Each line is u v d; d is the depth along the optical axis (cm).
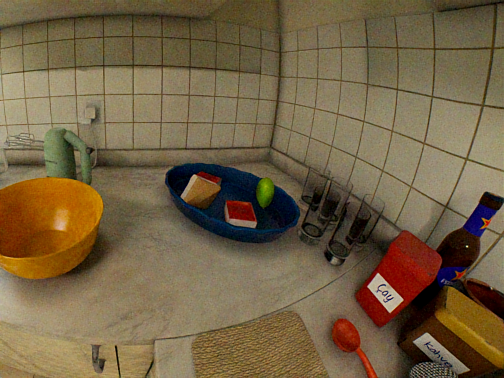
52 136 48.7
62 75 65.7
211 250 32.8
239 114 68.6
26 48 62.7
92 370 32.9
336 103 37.8
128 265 30.9
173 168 58.2
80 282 27.1
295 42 51.5
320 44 40.1
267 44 60.4
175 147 72.6
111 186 58.8
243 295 22.2
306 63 48.3
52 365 32.0
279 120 66.3
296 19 48.5
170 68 64.7
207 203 43.7
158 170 69.2
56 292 24.8
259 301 20.3
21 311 20.5
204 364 13.1
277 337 13.3
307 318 13.8
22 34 61.3
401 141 15.6
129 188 57.6
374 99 23.6
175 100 67.8
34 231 37.3
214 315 20.1
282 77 62.2
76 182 40.0
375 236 19.0
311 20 41.5
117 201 51.0
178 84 66.2
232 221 36.2
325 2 32.7
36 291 24.5
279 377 7.4
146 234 38.7
